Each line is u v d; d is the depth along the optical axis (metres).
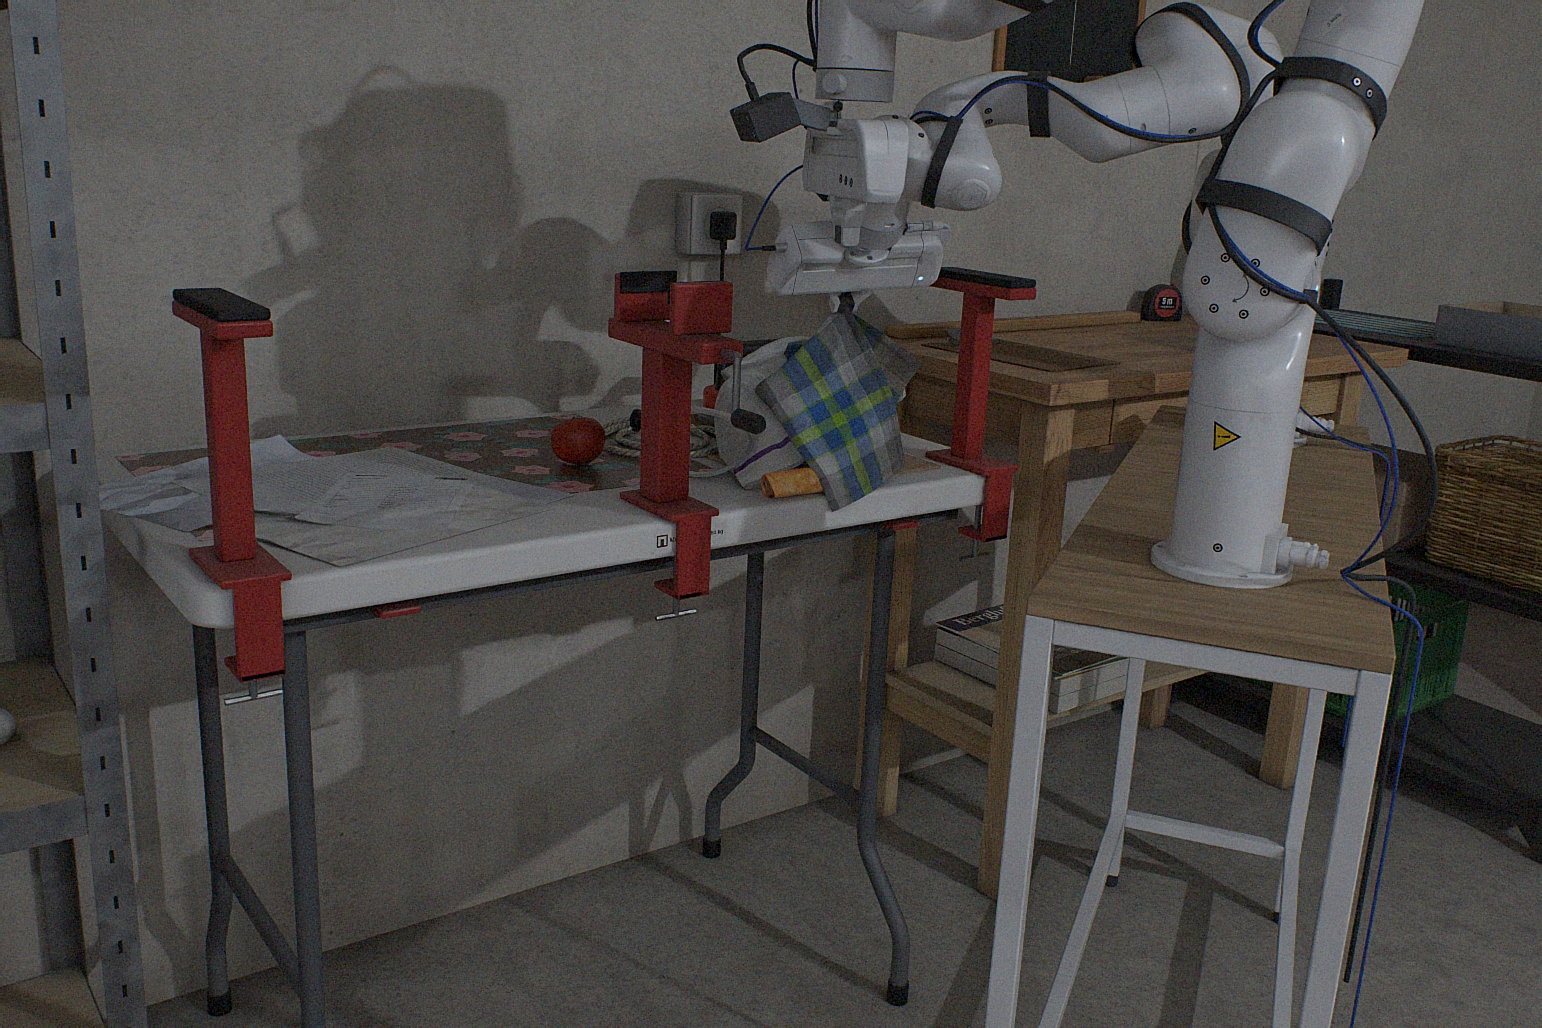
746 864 2.261
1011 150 2.385
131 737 1.738
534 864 2.155
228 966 1.892
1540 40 3.323
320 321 1.753
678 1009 1.884
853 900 2.171
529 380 1.947
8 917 1.702
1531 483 2.373
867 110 2.182
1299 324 1.195
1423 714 2.768
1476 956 2.097
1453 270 3.341
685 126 1.996
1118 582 1.219
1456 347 2.463
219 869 1.689
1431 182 3.190
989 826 2.176
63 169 1.177
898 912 1.901
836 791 1.966
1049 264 2.509
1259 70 1.493
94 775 1.315
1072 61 2.408
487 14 1.784
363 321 1.786
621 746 2.199
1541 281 3.614
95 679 1.295
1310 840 2.428
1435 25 3.047
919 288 2.337
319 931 1.426
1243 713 2.960
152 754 1.759
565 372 1.978
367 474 1.562
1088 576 1.232
